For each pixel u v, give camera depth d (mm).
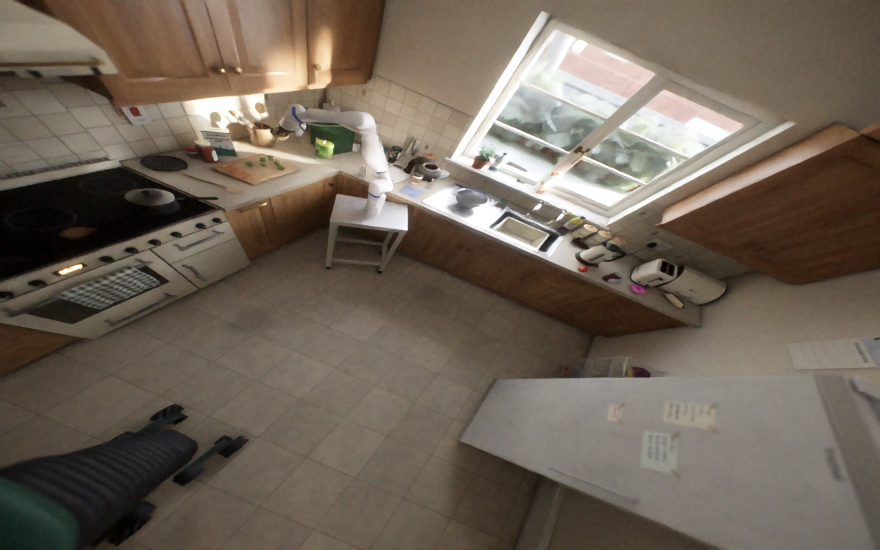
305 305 2092
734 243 1575
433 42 1500
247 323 1897
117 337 1646
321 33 1325
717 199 1407
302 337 1940
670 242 2009
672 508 735
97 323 1458
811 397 719
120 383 1520
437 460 1705
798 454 653
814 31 1038
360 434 1679
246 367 1733
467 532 1532
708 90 1370
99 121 1236
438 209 1899
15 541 486
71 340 1456
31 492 547
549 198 2111
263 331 1894
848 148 1080
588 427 1135
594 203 2139
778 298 1673
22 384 1413
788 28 1053
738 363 1528
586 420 1171
